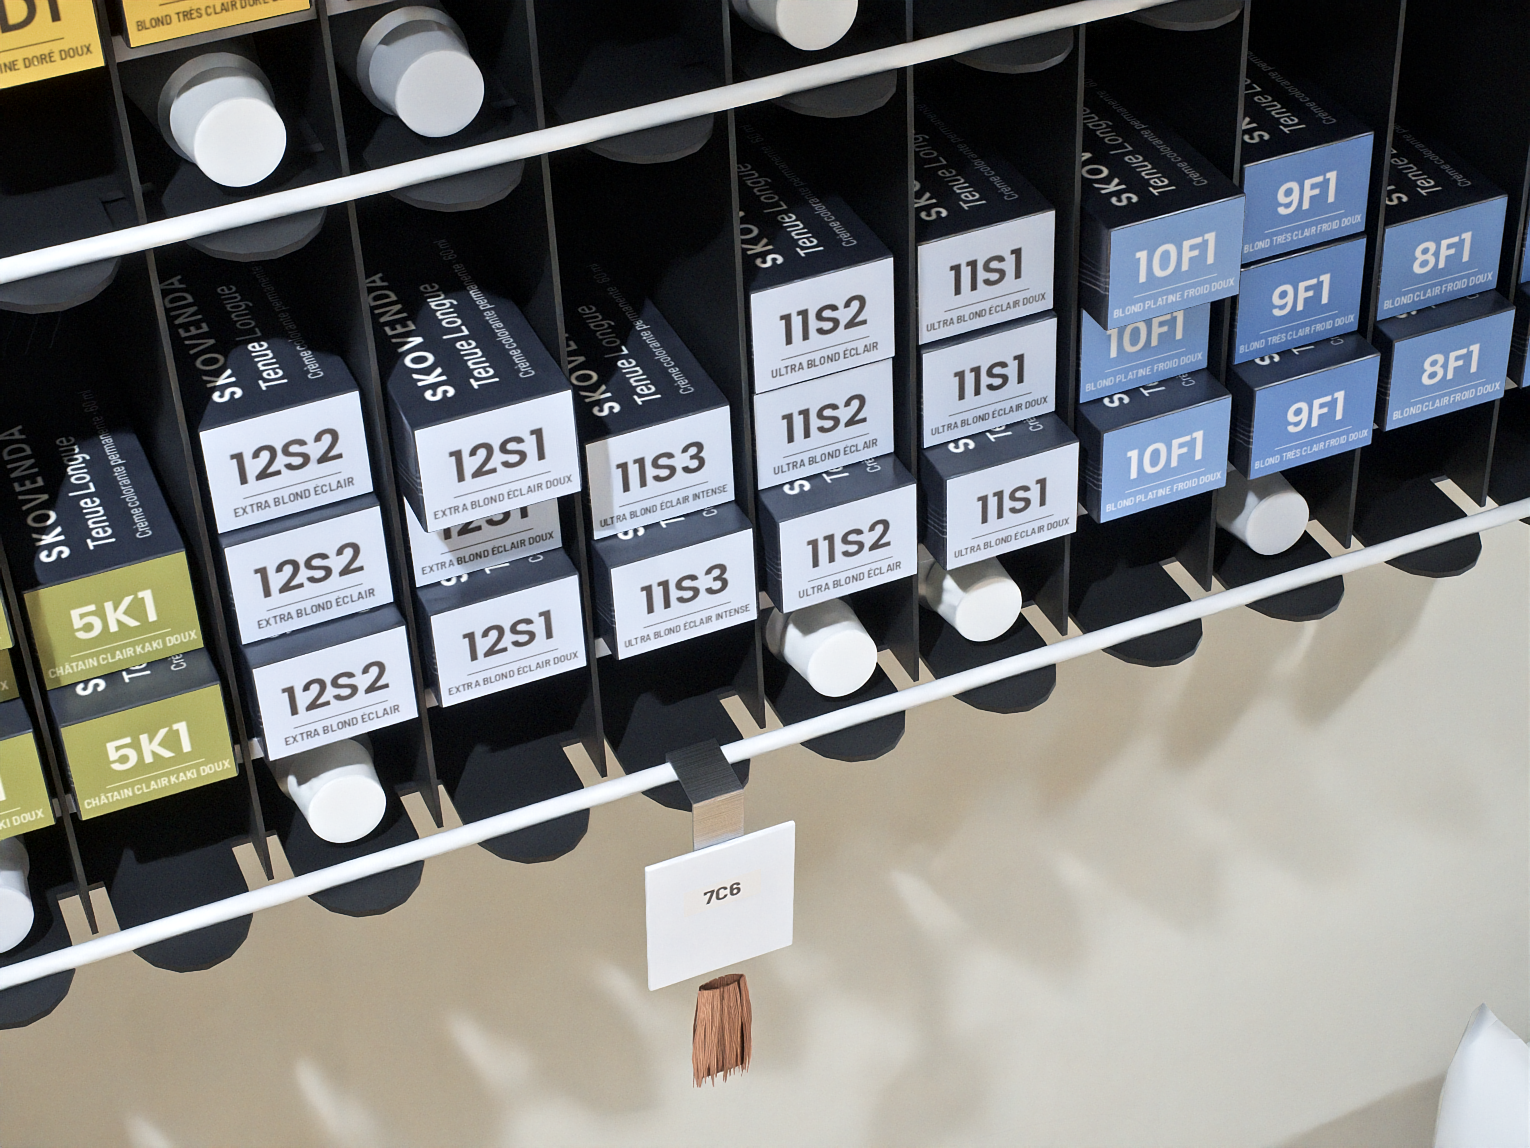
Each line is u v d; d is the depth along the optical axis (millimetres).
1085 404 762
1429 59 802
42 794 687
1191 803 1138
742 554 730
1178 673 1094
